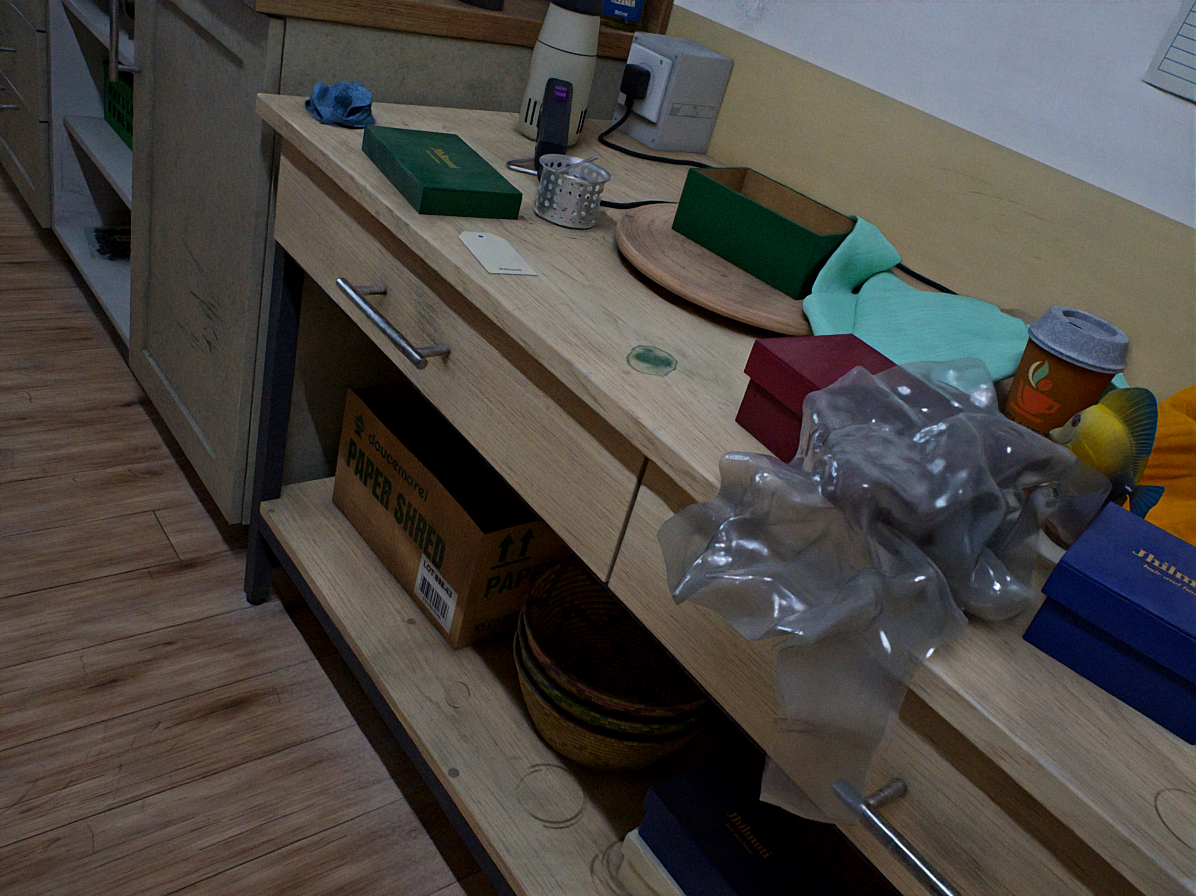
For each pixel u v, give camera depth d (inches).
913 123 47.86
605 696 41.94
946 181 46.99
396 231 37.91
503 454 35.35
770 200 41.65
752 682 27.49
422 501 50.42
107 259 82.83
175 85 57.04
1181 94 38.83
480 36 52.10
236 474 58.15
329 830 49.06
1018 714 21.74
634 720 42.58
